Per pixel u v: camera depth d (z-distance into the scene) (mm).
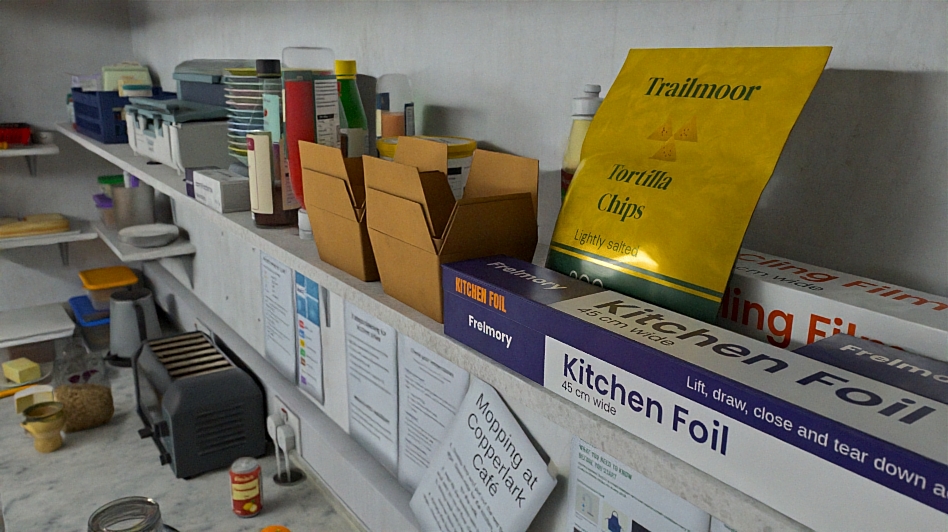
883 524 328
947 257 544
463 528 1088
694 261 509
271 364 1862
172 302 2477
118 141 1932
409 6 1097
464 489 1091
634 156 594
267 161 951
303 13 1407
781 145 501
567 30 833
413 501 1199
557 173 881
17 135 2360
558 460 959
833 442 338
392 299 696
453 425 1121
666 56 621
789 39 620
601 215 571
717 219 507
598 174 599
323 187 758
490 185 710
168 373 1762
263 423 1781
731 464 391
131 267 2790
